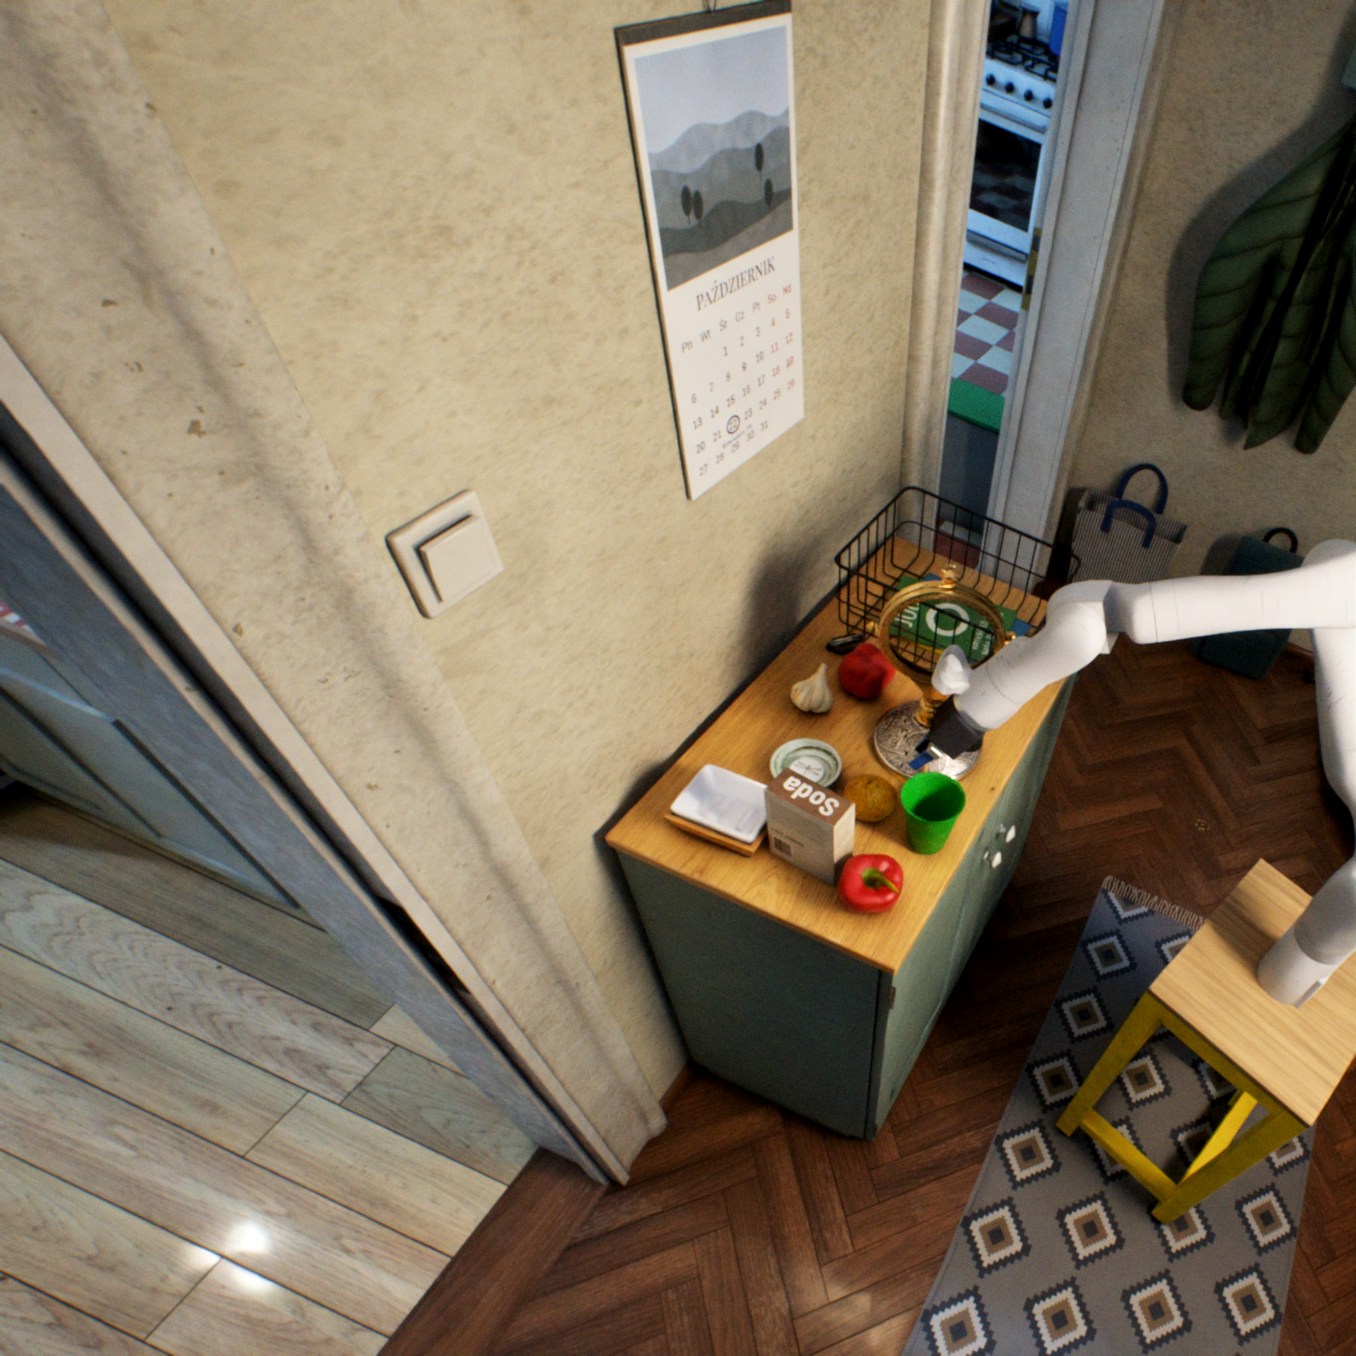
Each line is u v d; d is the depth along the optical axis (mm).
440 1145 1615
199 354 489
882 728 1269
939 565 1555
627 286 785
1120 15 1788
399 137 559
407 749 748
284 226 520
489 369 689
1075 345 2301
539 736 927
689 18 719
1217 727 2788
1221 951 1392
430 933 852
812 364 1125
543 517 805
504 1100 1405
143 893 1757
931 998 1698
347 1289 1462
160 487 503
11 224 406
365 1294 1463
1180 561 3004
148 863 1793
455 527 703
